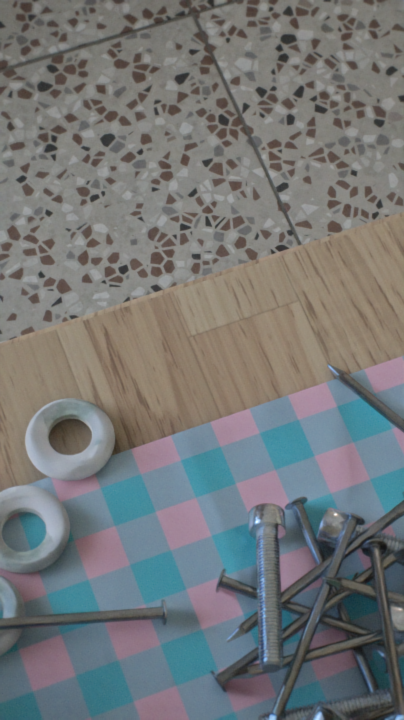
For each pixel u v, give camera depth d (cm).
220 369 59.0
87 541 56.0
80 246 145.3
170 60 153.9
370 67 154.3
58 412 57.4
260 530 55.3
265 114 151.7
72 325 59.5
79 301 143.1
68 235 145.8
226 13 156.3
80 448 57.6
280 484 57.1
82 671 54.2
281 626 53.1
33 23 155.2
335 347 59.5
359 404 58.5
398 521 56.7
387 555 54.5
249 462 57.4
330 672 54.4
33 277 143.9
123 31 155.1
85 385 58.6
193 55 154.2
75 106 151.4
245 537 56.3
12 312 142.4
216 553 56.0
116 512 56.5
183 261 145.0
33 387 58.5
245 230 146.5
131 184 148.2
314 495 57.0
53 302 143.0
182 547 56.1
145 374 58.8
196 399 58.5
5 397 58.3
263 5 156.8
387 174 149.4
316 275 60.7
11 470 57.1
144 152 149.6
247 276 60.6
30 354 59.0
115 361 59.0
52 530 55.5
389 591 53.6
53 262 144.6
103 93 152.1
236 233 146.4
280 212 147.4
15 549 55.8
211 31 155.4
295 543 56.2
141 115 151.3
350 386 58.4
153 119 151.1
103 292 143.5
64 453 57.5
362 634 53.8
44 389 58.5
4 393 58.3
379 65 154.4
